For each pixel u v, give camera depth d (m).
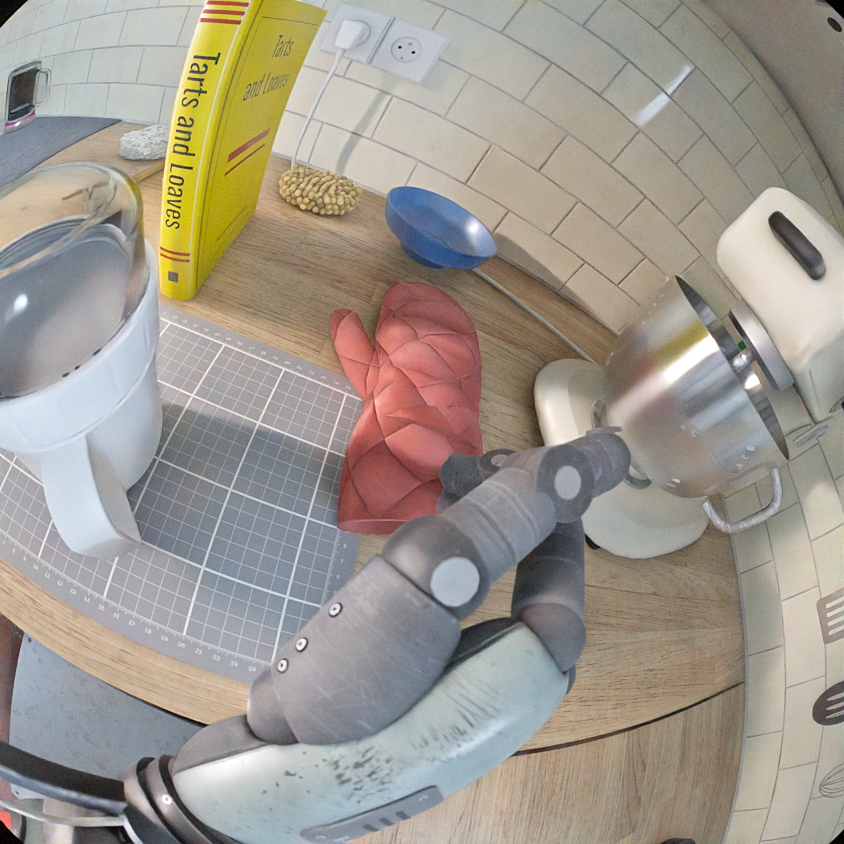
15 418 0.064
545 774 0.180
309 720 0.063
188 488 0.186
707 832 0.157
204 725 0.480
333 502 0.227
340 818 0.052
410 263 0.413
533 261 0.543
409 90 0.351
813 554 0.328
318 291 0.320
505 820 0.149
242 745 0.061
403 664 0.071
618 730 0.235
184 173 0.161
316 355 0.282
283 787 0.052
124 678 0.115
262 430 0.228
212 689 0.138
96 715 0.347
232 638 0.158
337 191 0.397
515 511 0.094
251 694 0.071
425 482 0.233
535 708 0.073
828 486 0.338
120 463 0.132
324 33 0.277
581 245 0.504
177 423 0.201
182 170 0.158
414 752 0.062
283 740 0.063
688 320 0.218
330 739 0.062
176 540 0.169
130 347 0.098
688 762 0.222
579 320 0.564
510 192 0.457
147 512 0.167
